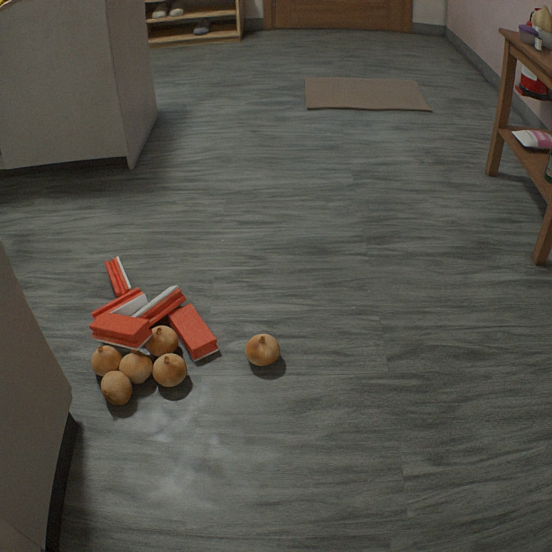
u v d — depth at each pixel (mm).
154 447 1071
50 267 1529
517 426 1061
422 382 1178
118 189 1840
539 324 1288
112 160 1955
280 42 3105
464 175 1848
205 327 1272
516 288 1396
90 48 1561
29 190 1887
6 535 631
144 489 993
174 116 2287
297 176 1852
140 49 1934
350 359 1240
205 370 1229
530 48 1300
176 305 1312
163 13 3010
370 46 3035
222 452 1063
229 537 913
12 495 726
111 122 1776
